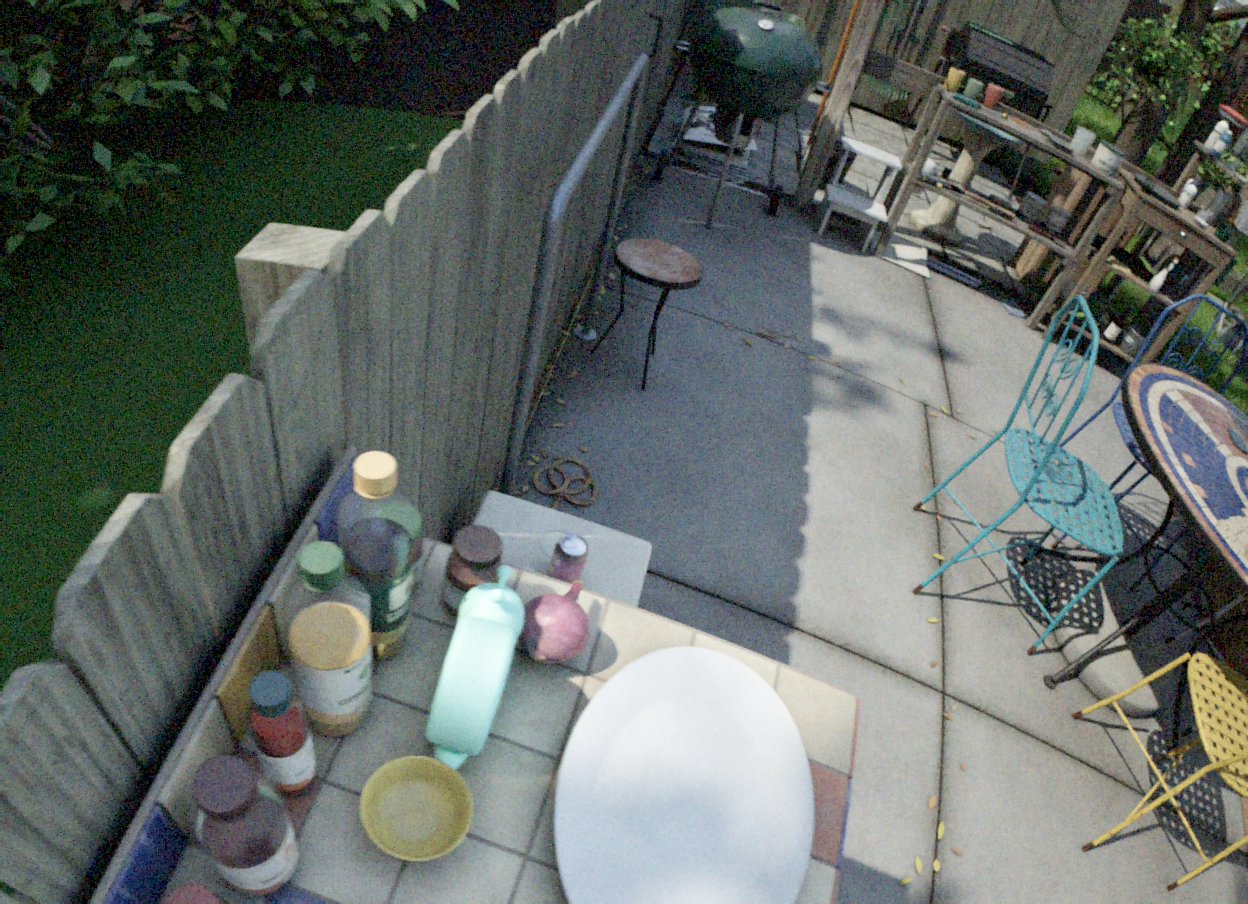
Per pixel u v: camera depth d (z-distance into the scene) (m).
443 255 0.845
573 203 1.628
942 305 2.471
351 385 0.736
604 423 2.115
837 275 2.520
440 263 0.847
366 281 0.659
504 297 1.266
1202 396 1.235
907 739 1.664
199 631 0.634
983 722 1.671
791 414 2.135
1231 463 1.125
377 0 1.853
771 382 2.201
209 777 0.512
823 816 0.675
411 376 0.923
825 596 1.841
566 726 0.726
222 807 0.503
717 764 0.696
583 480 2.020
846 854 1.561
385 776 0.681
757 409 2.142
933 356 2.303
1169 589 1.370
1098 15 2.058
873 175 3.034
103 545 0.461
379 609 0.677
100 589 0.469
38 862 0.515
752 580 1.866
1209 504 1.061
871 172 3.052
